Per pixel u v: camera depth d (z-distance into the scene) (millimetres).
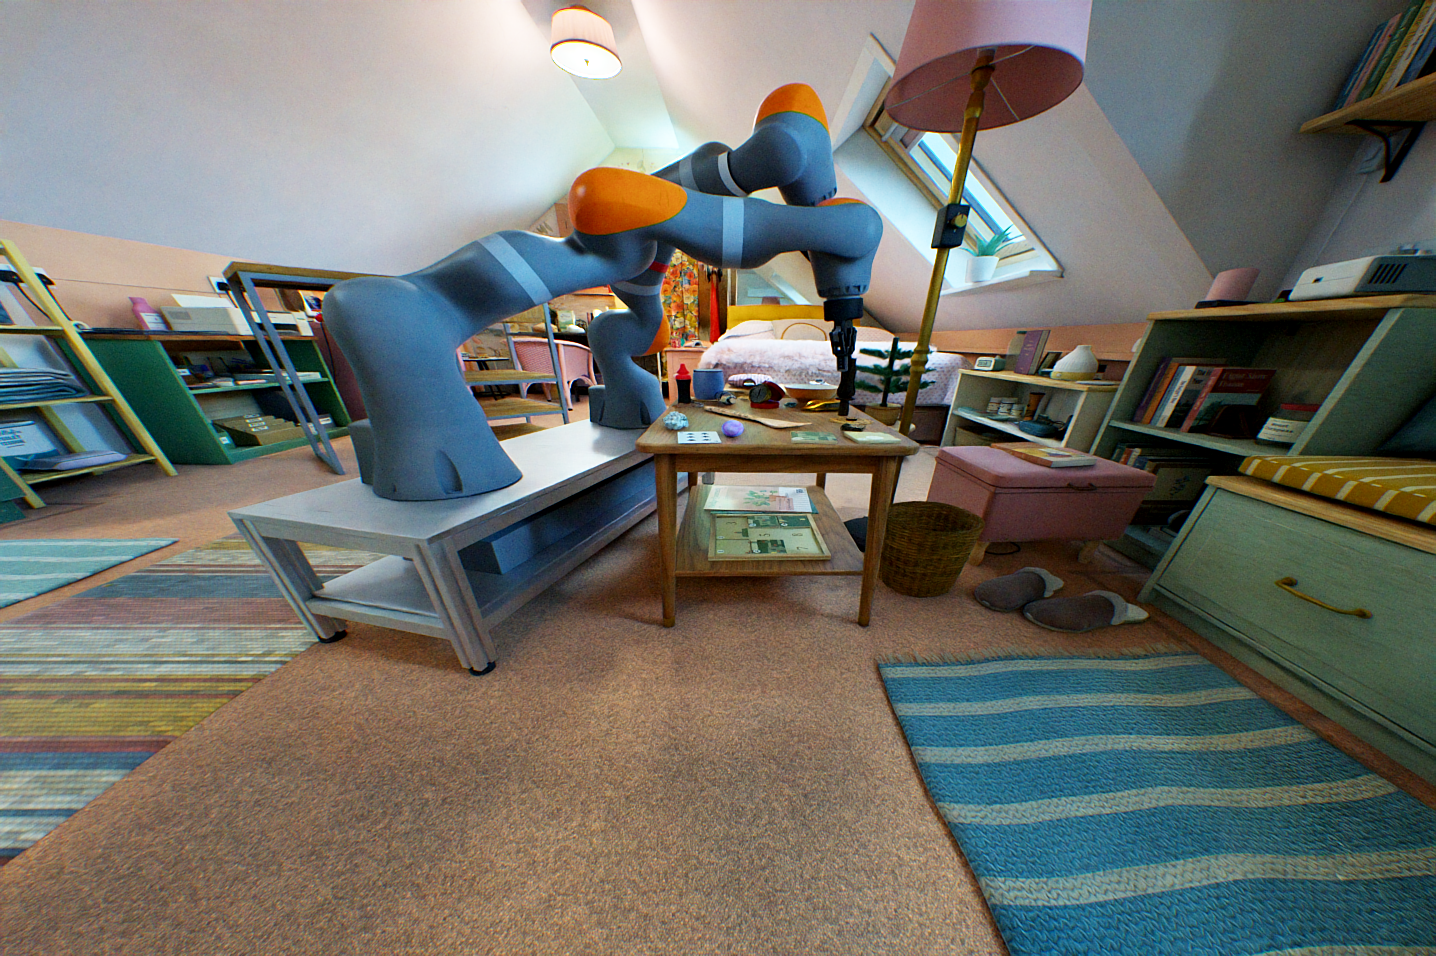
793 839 540
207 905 468
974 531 957
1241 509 849
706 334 4417
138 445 1945
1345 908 479
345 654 836
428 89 2181
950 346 2961
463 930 452
